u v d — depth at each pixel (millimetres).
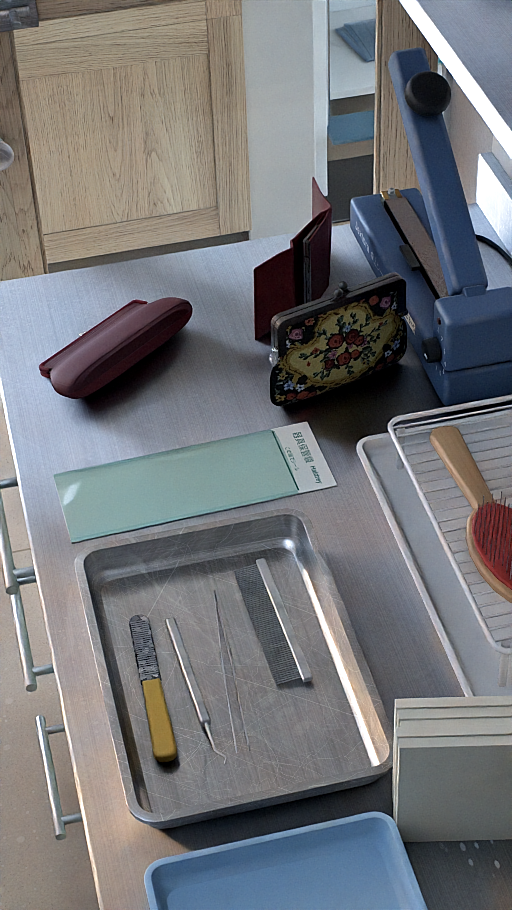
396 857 1083
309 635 1254
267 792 1109
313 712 1195
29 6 1614
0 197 1750
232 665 1219
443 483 1379
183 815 1097
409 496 1368
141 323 1519
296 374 1442
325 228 1556
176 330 1543
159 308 1538
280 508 1366
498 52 1085
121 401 1483
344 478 1392
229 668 1231
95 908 2055
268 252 1659
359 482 1387
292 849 1097
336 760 1161
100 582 1304
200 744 1177
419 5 1144
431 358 1418
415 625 1259
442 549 1319
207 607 1280
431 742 1040
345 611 1235
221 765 1161
